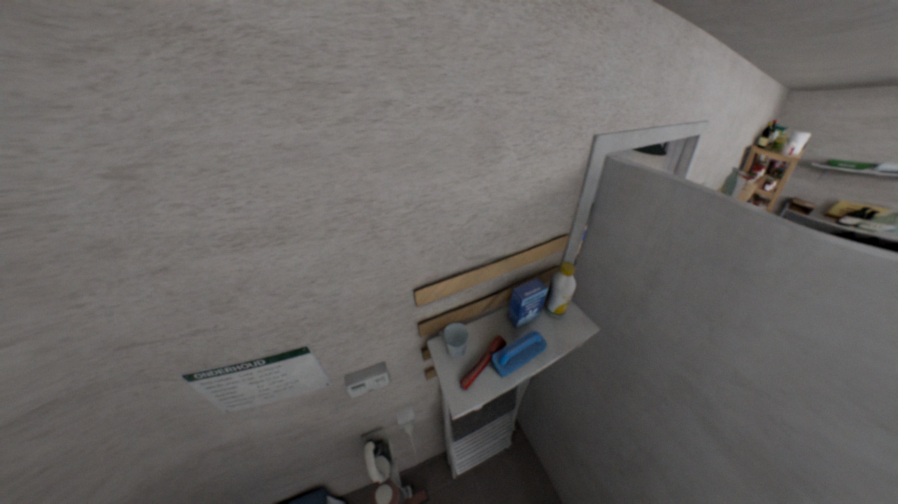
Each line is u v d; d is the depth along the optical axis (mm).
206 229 311
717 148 1153
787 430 303
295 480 721
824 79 1259
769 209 1662
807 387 280
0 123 180
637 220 569
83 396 304
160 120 241
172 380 363
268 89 285
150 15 196
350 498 1003
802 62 801
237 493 608
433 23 336
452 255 538
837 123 2000
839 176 2038
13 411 277
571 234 705
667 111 715
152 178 257
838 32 483
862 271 233
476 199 502
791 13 381
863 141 1918
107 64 193
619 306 643
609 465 670
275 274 382
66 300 249
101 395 315
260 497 679
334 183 368
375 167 386
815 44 566
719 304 392
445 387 487
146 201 261
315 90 309
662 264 515
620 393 643
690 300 453
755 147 1728
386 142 378
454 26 350
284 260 380
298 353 465
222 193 305
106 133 214
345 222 401
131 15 187
